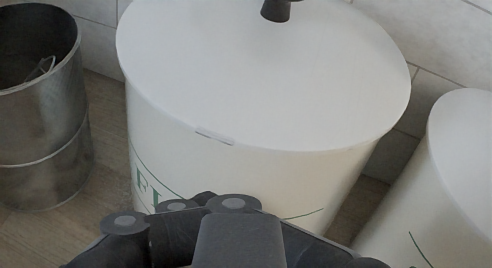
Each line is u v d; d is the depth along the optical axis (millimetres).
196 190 227
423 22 322
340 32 239
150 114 211
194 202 185
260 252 62
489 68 323
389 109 216
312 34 230
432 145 235
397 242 270
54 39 358
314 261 101
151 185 254
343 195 259
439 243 231
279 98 197
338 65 217
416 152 271
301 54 215
